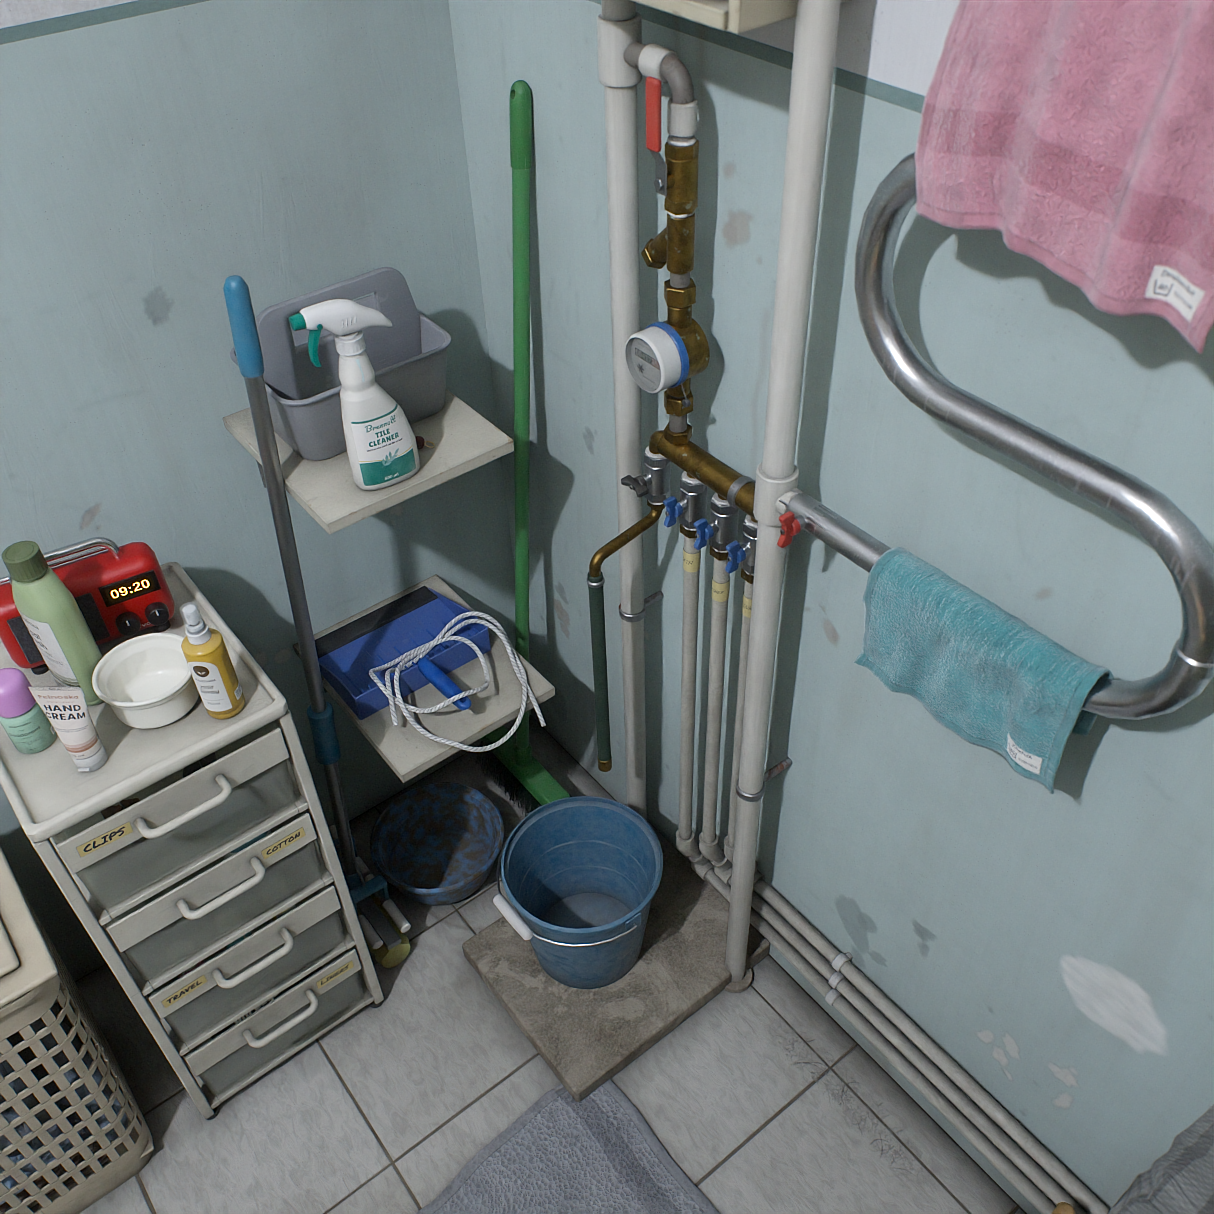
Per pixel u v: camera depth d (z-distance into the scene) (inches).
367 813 84.87
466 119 59.50
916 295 40.59
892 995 64.48
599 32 43.48
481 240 63.87
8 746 52.91
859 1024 67.09
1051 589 41.62
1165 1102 49.45
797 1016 72.06
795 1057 70.13
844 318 43.93
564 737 87.81
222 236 55.19
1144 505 32.92
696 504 53.61
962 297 39.02
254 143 53.80
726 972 72.71
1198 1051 46.35
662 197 49.49
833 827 61.48
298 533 67.45
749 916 68.72
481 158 60.02
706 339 48.85
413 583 75.54
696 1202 63.89
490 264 64.26
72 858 50.89
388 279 57.06
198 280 55.60
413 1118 68.15
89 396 55.28
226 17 50.19
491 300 66.04
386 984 74.60
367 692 65.91
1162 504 32.79
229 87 51.79
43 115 47.80
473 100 58.16
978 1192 64.13
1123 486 33.31
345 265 60.09
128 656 54.47
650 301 53.57
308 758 78.16
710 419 53.90
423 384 57.92
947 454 42.77
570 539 71.63
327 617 72.39
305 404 53.84
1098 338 35.56
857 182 40.47
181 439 59.51
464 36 56.26
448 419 59.42
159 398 57.56
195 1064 64.38
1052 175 29.82
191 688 53.42
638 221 48.84
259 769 55.20
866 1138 66.46
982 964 55.92
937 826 53.80
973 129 31.14
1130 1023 48.96
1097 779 44.05
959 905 55.25
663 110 46.98
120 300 53.78
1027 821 48.45
